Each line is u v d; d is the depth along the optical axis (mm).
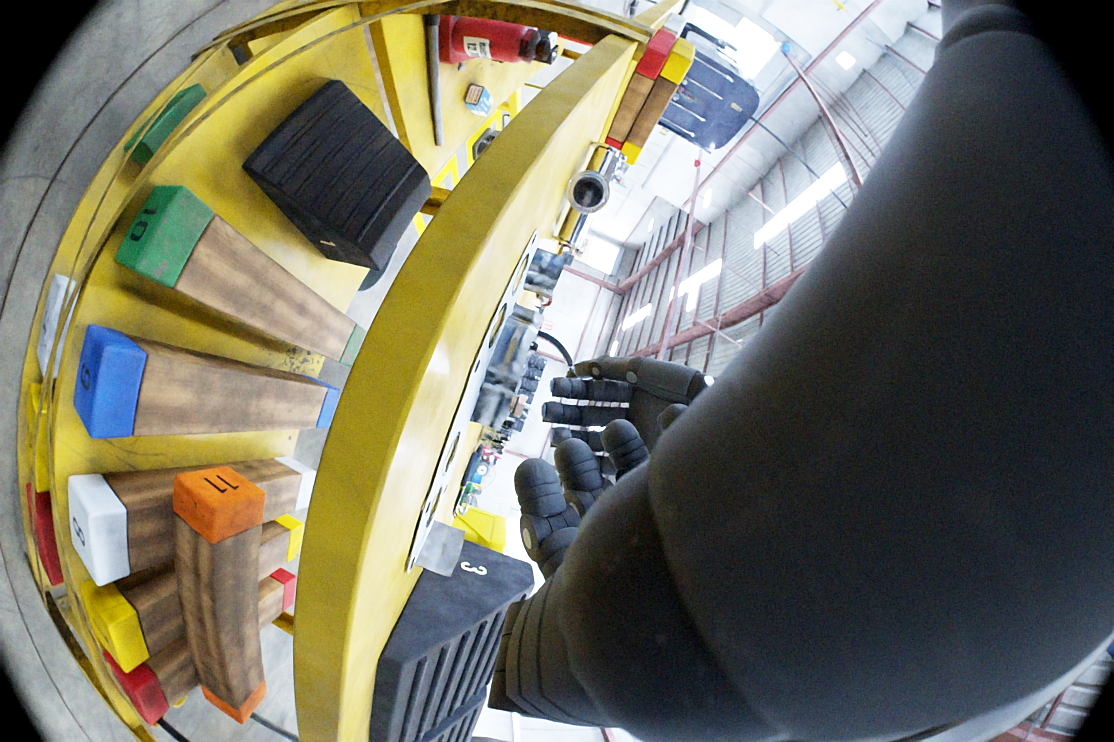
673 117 5154
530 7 132
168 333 148
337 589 85
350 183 275
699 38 3386
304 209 241
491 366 253
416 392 101
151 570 112
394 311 99
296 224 280
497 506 12909
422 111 389
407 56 249
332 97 188
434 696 180
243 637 182
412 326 100
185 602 130
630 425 135
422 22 206
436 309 102
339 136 228
